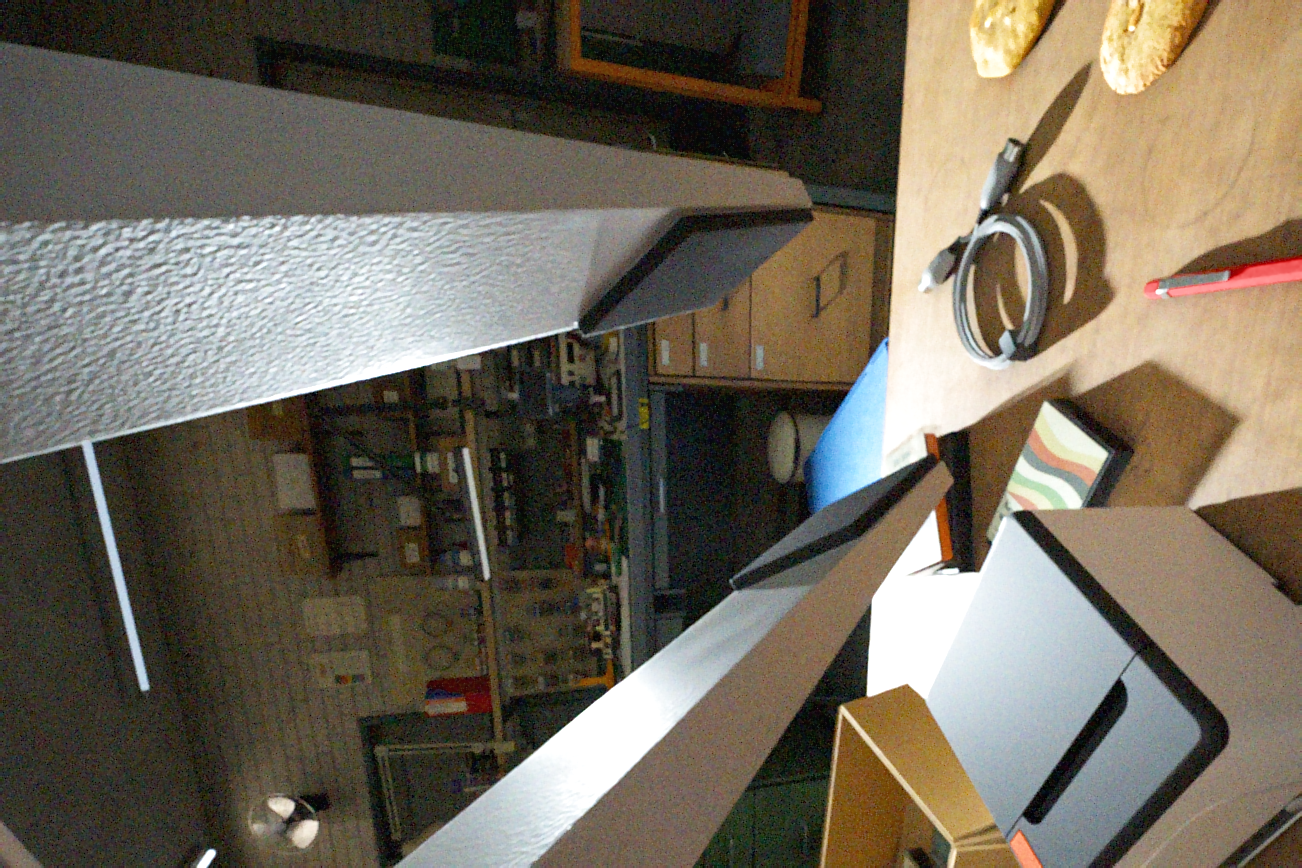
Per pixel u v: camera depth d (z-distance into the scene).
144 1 3.056
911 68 0.590
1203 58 0.350
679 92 2.629
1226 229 0.345
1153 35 0.366
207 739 3.883
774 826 2.403
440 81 3.490
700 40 3.266
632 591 1.999
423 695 4.171
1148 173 0.384
